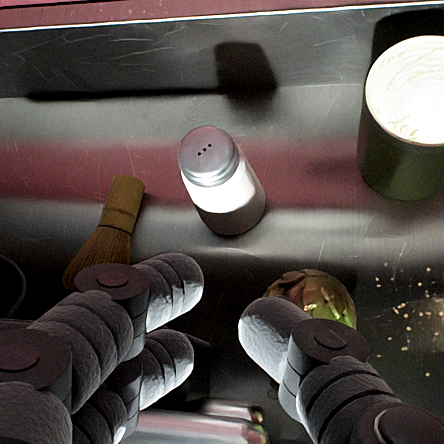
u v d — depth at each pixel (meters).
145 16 0.397
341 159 0.445
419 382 0.387
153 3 0.399
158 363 0.175
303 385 0.155
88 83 0.486
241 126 0.470
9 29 0.418
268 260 0.431
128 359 0.155
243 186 0.376
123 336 0.142
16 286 0.463
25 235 0.476
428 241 0.414
